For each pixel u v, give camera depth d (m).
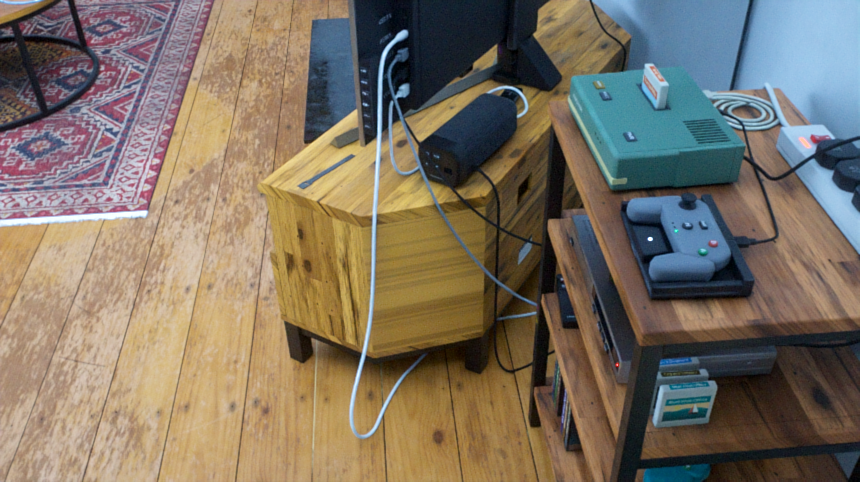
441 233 1.610
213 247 2.287
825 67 1.307
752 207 1.085
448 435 1.758
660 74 1.175
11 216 2.414
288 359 1.945
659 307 0.939
